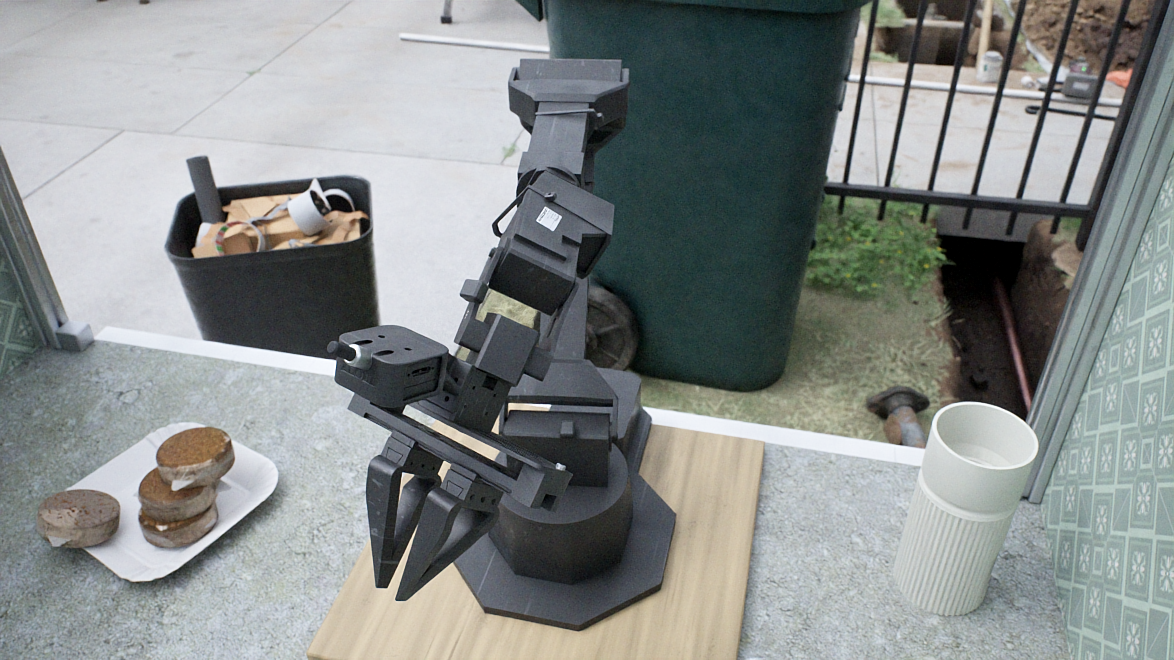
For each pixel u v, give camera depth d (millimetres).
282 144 3335
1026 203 2689
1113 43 2430
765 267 1996
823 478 979
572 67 825
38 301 1130
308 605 856
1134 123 738
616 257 2087
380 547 581
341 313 1901
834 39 1691
